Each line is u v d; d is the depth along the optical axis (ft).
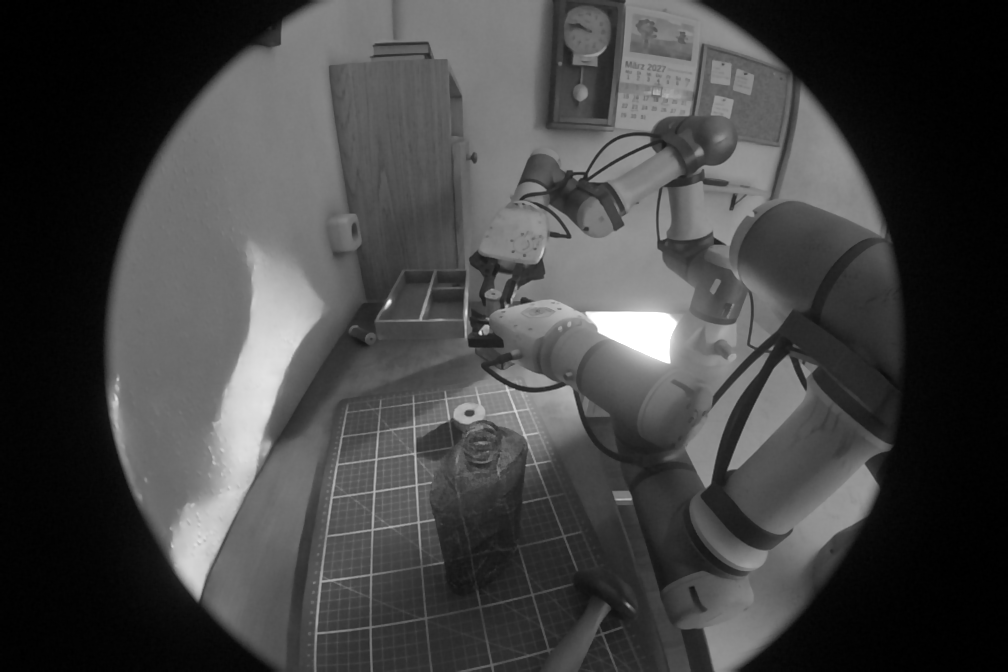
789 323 0.604
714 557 0.669
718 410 1.746
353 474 1.376
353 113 2.131
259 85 1.288
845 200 4.528
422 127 2.216
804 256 0.594
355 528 1.179
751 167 4.444
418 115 2.174
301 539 1.138
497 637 0.908
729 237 5.011
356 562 1.076
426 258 2.721
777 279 0.663
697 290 2.041
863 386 0.445
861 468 1.371
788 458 0.575
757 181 4.553
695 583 0.681
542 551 1.133
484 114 3.998
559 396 1.831
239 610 0.900
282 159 1.560
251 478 1.326
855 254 0.500
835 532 1.121
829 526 1.149
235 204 1.243
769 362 0.631
